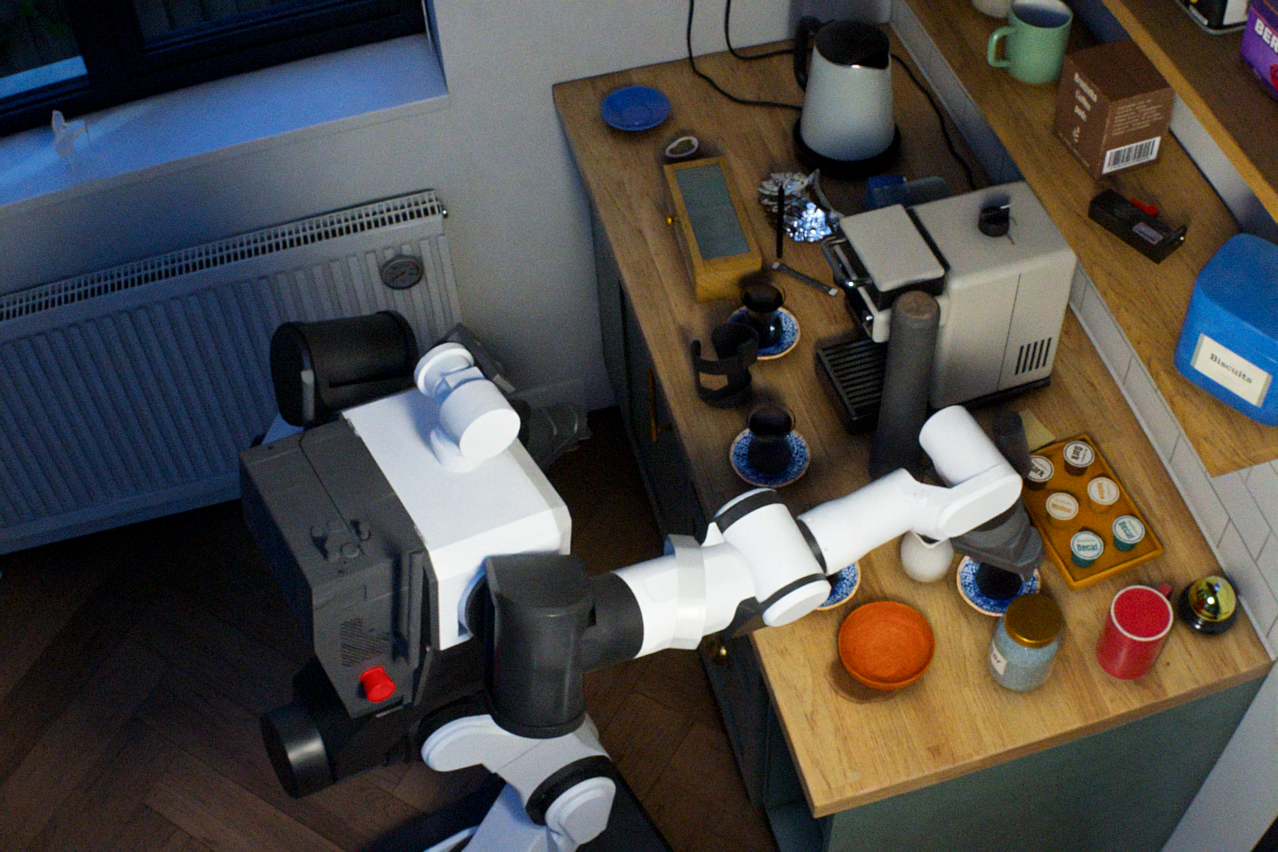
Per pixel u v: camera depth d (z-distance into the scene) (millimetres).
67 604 3061
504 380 1479
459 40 2498
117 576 3102
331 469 1516
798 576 1532
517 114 2653
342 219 2659
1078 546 1903
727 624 1546
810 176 2319
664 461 2699
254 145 2517
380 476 1519
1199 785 2101
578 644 1421
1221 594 1818
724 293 2248
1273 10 1287
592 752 2067
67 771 2805
